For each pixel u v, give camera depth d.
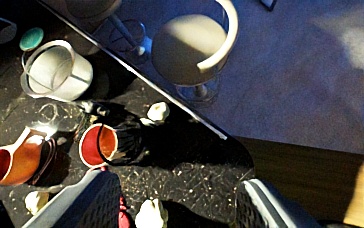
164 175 0.371
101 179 0.067
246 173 0.342
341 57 1.311
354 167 0.427
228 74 1.446
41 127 0.475
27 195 0.417
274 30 1.497
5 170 0.427
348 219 0.397
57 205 0.052
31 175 0.415
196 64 0.722
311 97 1.260
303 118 1.225
